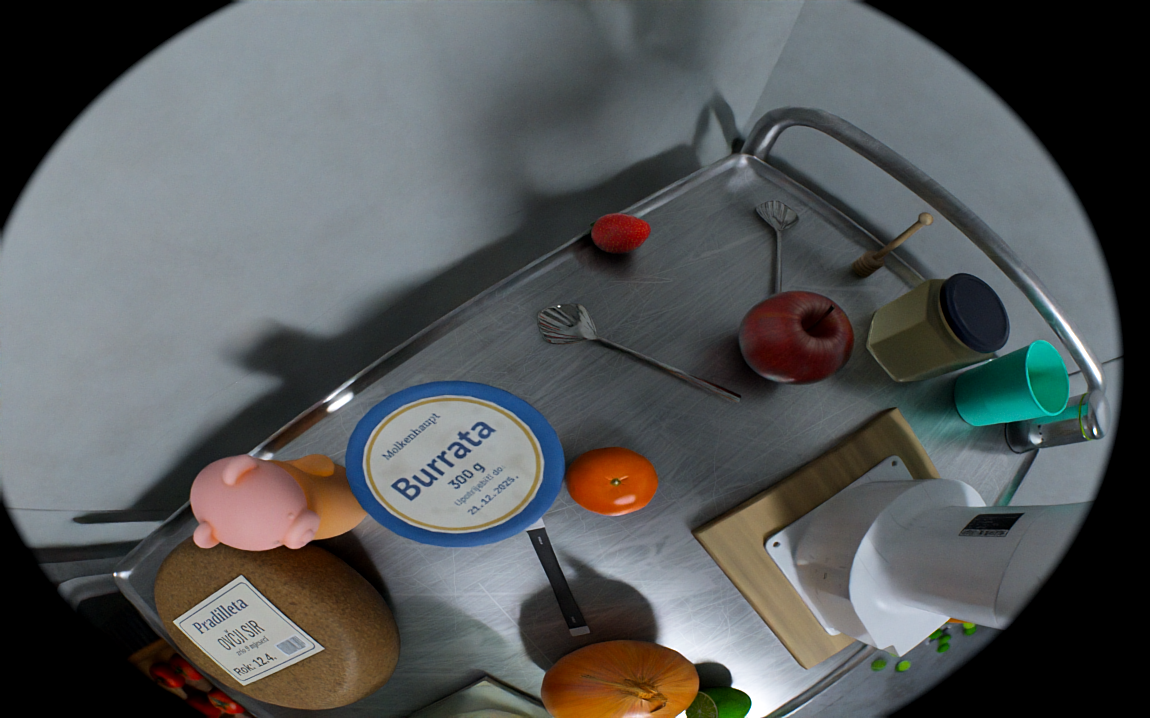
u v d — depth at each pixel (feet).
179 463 1.256
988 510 0.545
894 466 0.973
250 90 0.479
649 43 0.893
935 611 0.517
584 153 1.293
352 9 0.429
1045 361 0.853
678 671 0.687
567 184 1.418
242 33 0.360
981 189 1.140
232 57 0.394
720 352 1.125
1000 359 0.922
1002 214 1.140
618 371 1.109
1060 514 0.361
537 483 0.768
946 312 0.825
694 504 1.014
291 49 0.448
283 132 0.609
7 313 0.423
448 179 1.039
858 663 0.819
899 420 1.023
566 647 0.902
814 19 0.977
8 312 0.424
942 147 1.133
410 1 0.468
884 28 0.813
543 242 1.720
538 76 0.844
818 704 2.857
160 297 0.725
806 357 0.892
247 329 1.023
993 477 1.009
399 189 0.962
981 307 0.819
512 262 1.711
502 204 1.300
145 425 0.980
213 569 0.720
